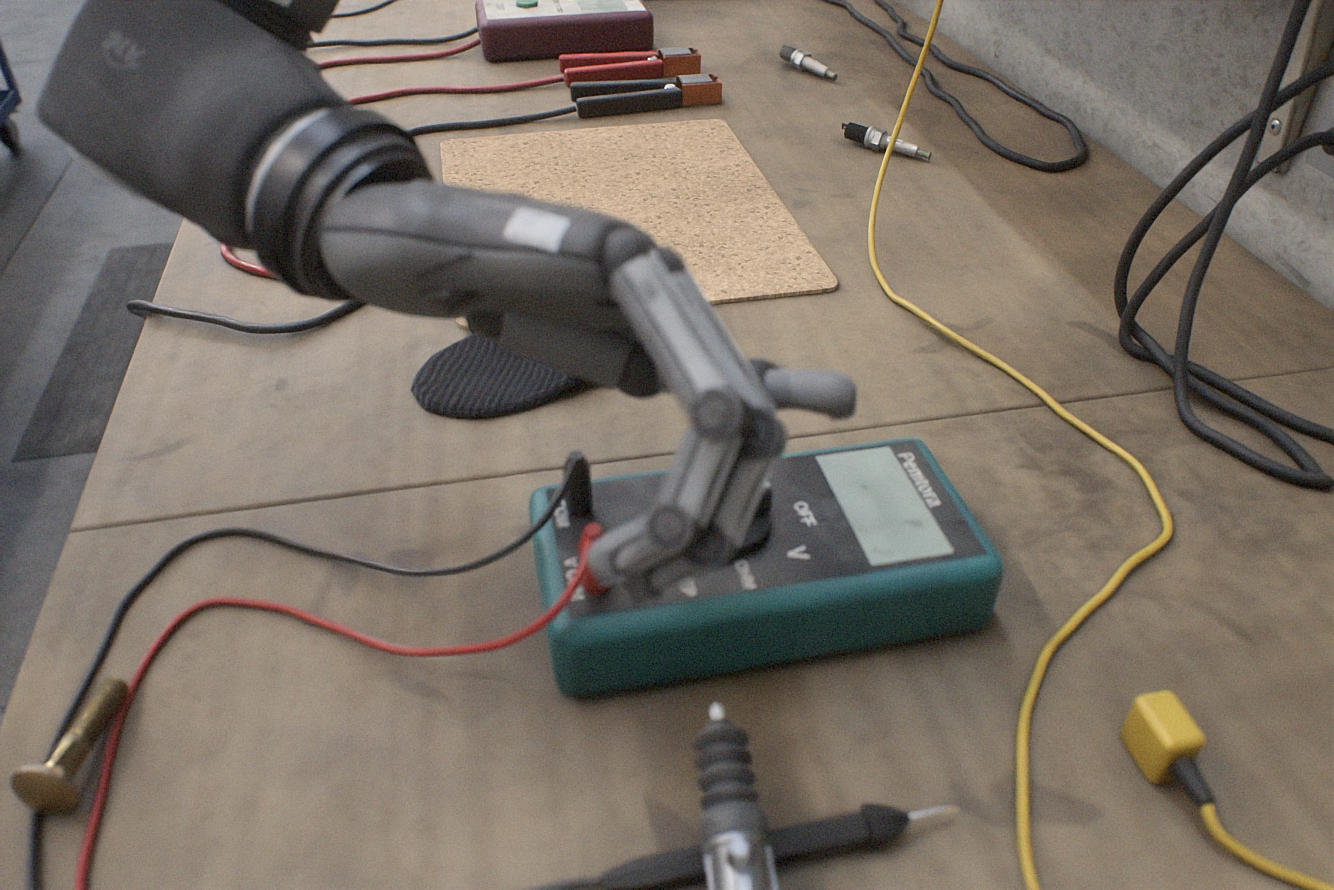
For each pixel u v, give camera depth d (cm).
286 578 44.3
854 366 57.5
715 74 91.1
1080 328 60.8
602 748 37.5
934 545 40.1
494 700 39.2
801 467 44.0
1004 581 44.2
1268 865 33.2
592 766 36.9
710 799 32.6
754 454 29.6
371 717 38.5
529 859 34.0
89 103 33.1
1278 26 65.4
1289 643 41.4
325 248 31.4
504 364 56.5
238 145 32.1
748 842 31.3
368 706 39.0
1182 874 33.5
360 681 39.9
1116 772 36.7
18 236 268.8
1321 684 39.7
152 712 38.6
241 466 50.4
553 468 50.5
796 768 36.8
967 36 105.5
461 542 46.1
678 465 28.5
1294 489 49.1
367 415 53.7
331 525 47.0
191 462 50.6
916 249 68.7
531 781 36.4
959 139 84.2
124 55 32.6
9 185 295.0
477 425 53.0
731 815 31.7
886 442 45.5
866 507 41.9
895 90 93.5
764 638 38.9
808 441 52.0
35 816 34.7
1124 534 46.6
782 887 33.3
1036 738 37.8
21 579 168.8
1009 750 37.4
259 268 65.3
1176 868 33.7
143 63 32.6
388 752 37.3
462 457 51.0
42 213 279.9
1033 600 43.4
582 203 73.4
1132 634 41.8
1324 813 35.2
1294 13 48.2
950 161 80.5
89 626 42.0
